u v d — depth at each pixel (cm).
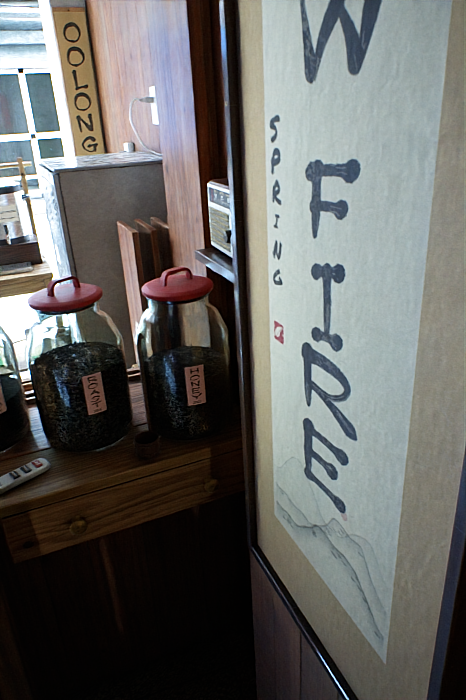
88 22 270.3
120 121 250.6
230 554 158.7
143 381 112.5
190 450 117.2
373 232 47.2
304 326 62.7
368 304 50.1
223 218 92.3
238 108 66.7
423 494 48.3
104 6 233.9
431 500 47.4
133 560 144.9
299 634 88.7
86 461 115.5
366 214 47.5
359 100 45.2
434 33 36.6
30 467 111.7
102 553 140.0
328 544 68.9
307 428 67.5
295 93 54.2
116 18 220.1
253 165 66.3
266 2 55.7
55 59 279.0
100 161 187.0
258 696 122.4
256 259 71.3
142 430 125.7
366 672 66.4
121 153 221.3
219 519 151.9
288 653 95.9
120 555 142.6
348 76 45.9
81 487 108.5
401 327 46.3
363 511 58.9
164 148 132.2
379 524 56.3
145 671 159.0
